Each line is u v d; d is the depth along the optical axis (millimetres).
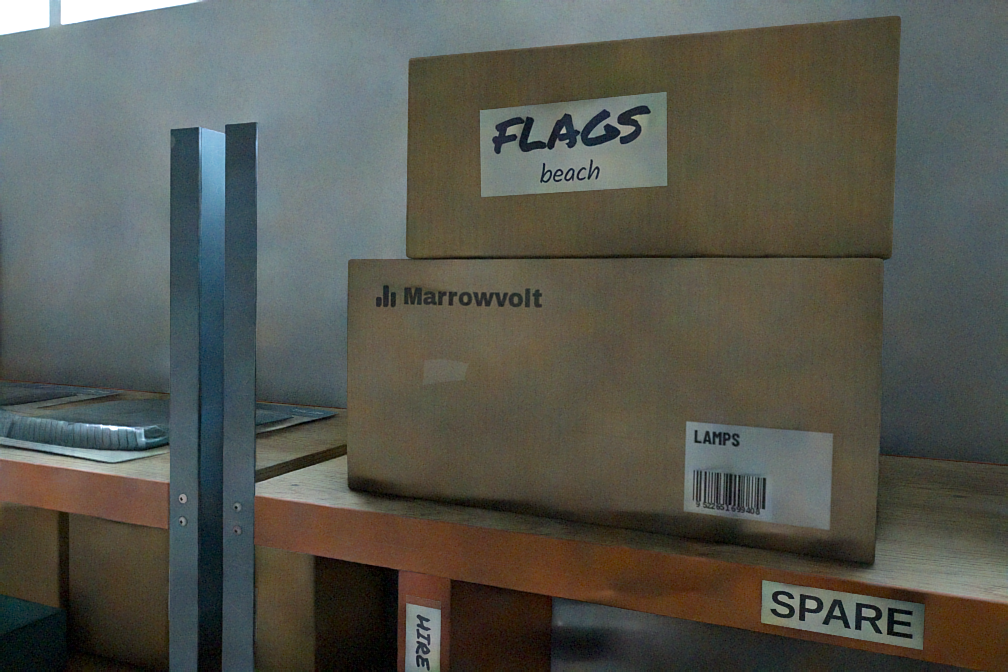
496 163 667
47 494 809
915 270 951
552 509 651
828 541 563
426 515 655
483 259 673
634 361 619
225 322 713
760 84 598
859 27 575
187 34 1379
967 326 932
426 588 706
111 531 1173
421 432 702
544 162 654
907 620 503
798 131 591
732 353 587
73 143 1495
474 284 676
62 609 1149
